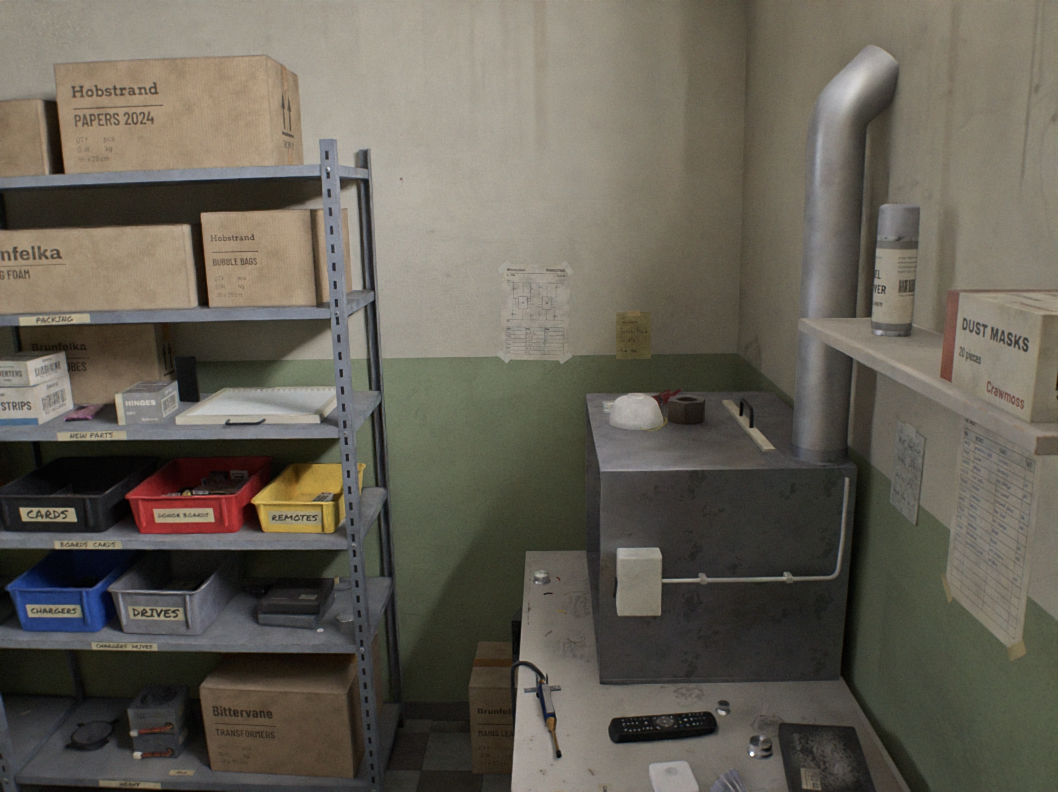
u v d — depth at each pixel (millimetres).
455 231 2564
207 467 2671
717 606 1582
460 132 2496
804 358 1508
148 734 2601
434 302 2615
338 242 2112
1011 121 1028
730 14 2402
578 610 1927
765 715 1513
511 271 2585
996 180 1070
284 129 2263
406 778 2638
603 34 2423
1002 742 1063
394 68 2457
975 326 849
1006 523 1057
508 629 2868
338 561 2824
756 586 1571
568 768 1384
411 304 2618
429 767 2690
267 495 2426
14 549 2844
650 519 1545
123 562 2579
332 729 2481
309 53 2452
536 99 2469
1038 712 981
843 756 1332
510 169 2518
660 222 2544
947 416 1224
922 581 1312
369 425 2711
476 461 2732
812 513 1536
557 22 2418
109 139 2109
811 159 1433
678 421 1819
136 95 2088
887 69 1365
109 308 2214
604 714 1531
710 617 1588
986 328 825
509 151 2506
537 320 2619
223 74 2088
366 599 2360
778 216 2127
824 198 1425
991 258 1089
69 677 2956
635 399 1811
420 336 2641
